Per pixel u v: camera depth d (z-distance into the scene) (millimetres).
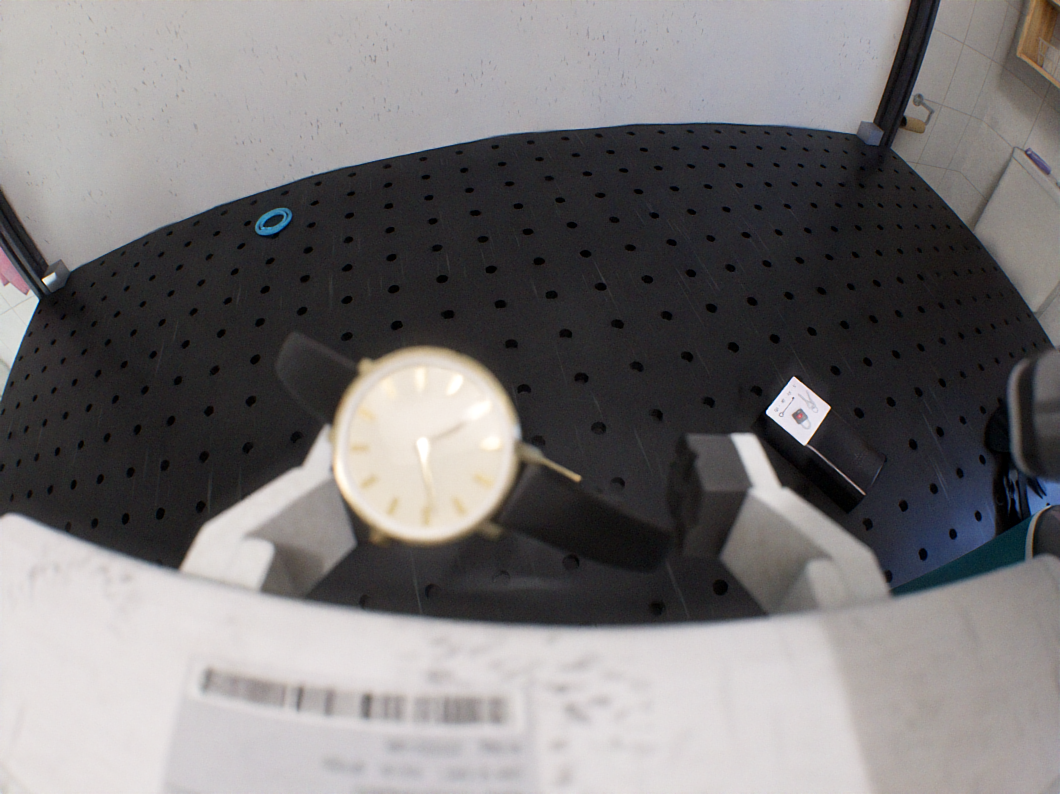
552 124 673
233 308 502
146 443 408
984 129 1011
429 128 631
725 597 335
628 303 488
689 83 641
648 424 415
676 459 397
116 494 376
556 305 487
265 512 68
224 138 539
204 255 560
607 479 390
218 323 490
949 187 1278
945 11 687
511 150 649
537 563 355
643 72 621
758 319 477
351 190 611
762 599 79
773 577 75
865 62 608
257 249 556
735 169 632
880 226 581
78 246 560
